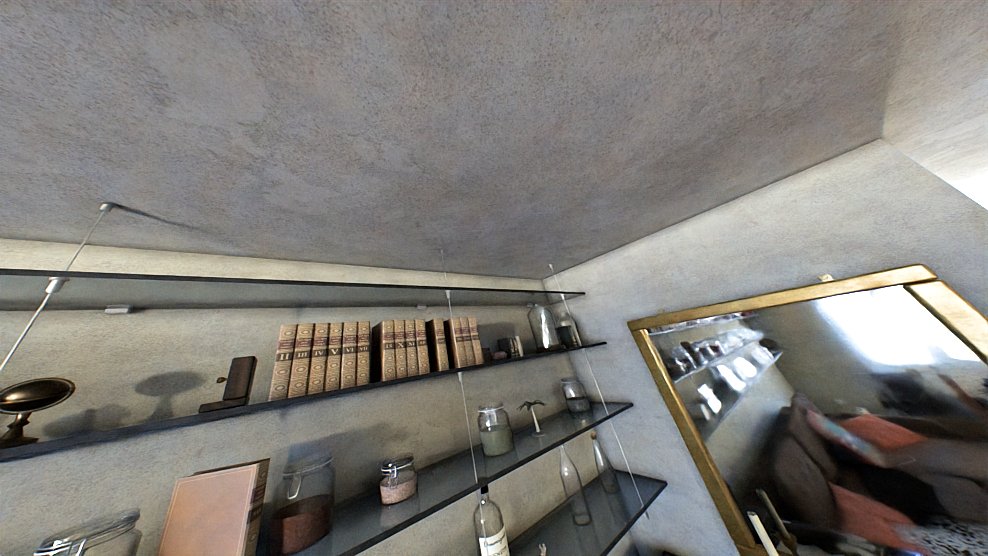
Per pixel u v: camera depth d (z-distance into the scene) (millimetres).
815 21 379
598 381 1219
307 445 642
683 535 906
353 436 701
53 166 411
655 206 868
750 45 398
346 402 730
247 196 537
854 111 575
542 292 1127
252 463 480
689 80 439
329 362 603
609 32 351
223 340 654
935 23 410
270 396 519
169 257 676
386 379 648
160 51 299
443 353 774
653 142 570
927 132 698
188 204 533
